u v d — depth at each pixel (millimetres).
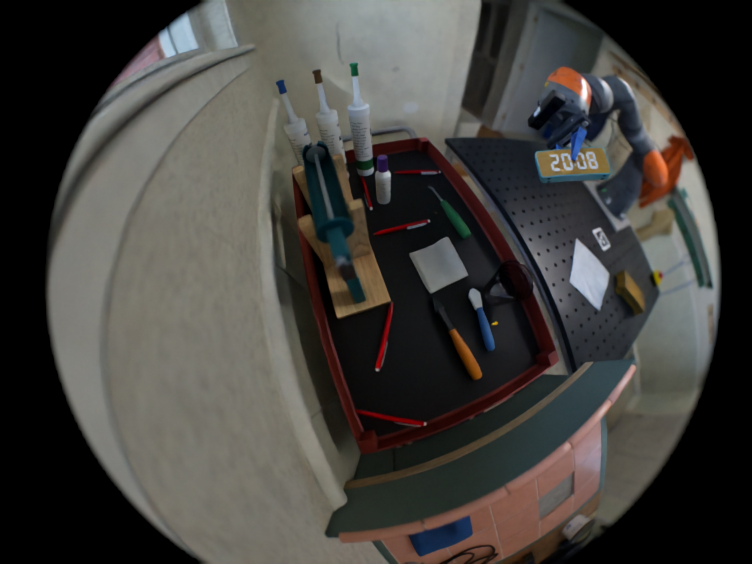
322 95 291
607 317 404
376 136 1073
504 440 236
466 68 701
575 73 149
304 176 336
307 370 356
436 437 383
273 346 262
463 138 679
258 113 411
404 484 216
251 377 192
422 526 117
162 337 92
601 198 568
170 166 114
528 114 1734
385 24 405
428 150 567
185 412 85
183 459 57
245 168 314
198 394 107
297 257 554
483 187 598
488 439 263
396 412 332
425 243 452
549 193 576
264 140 453
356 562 95
